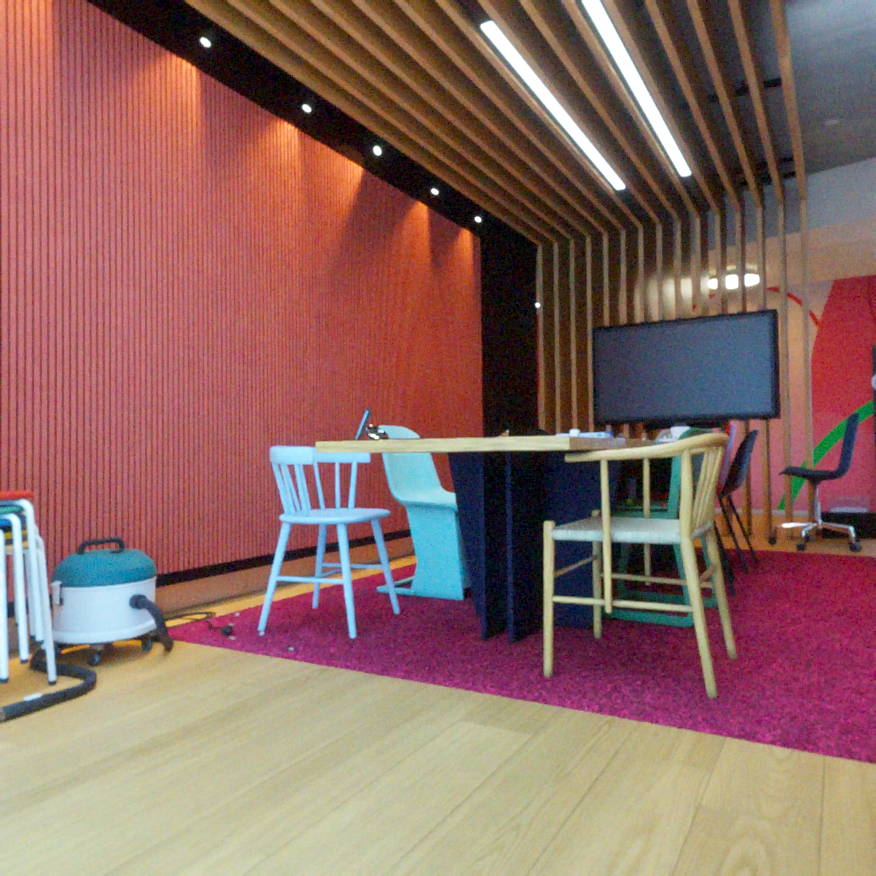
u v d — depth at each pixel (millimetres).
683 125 4563
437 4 3381
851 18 3774
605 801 1424
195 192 3262
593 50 3516
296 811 1398
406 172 4879
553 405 6881
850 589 3498
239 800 1447
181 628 2843
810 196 5845
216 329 3348
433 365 5139
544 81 3795
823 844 1270
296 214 3868
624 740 1723
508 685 2091
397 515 4672
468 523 2999
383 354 4576
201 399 3258
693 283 7623
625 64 3700
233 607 3302
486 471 2625
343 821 1357
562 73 3972
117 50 2932
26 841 1313
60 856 1261
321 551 3132
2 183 2515
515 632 2548
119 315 2900
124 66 2958
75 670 2273
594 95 3955
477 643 2552
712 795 1447
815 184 5821
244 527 3475
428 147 4576
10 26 2560
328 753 1666
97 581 2382
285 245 3785
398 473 3686
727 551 4852
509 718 1870
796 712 1860
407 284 4861
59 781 1551
